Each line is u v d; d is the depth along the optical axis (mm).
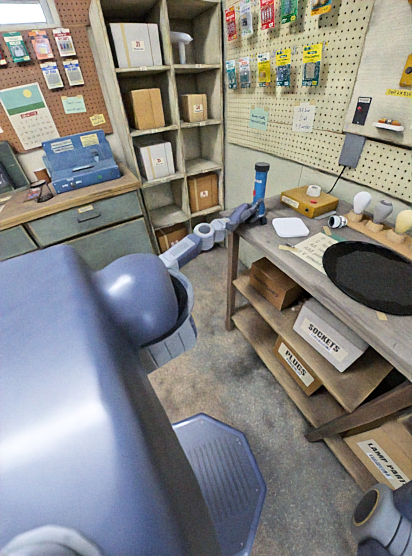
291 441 943
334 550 640
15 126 1084
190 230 1817
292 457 894
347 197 854
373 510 226
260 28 830
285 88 875
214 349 1337
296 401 927
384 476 630
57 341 127
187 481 106
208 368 1248
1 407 97
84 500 71
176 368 1258
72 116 1207
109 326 160
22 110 1057
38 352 122
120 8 892
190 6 960
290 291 847
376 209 638
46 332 133
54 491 73
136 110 1116
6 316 144
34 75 992
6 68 915
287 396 1100
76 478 77
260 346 1148
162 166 1411
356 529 227
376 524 209
